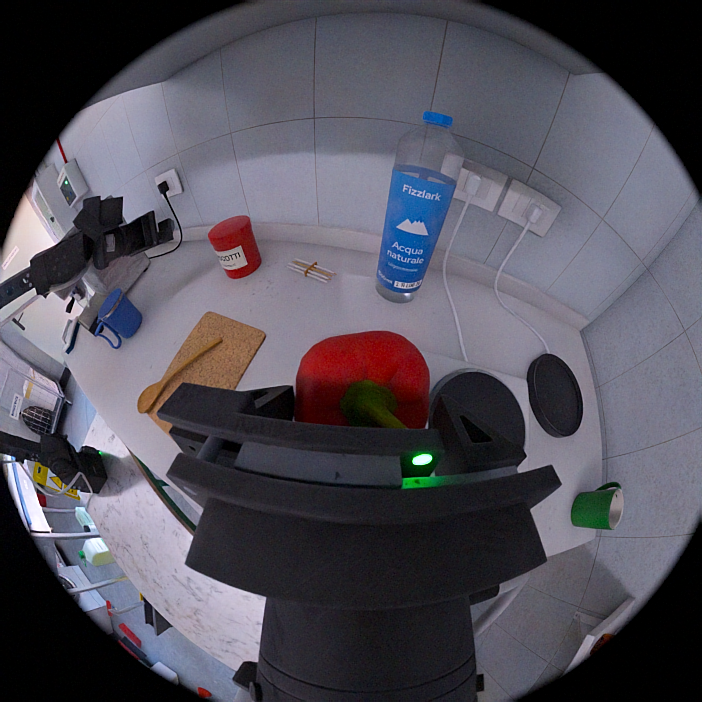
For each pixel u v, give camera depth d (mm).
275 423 51
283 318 361
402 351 105
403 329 366
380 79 136
